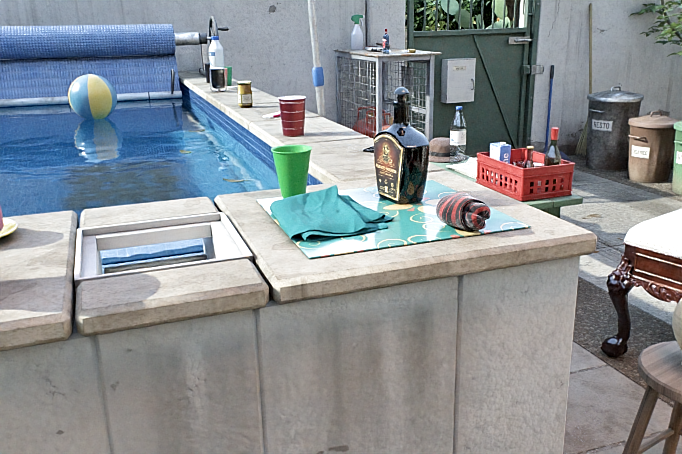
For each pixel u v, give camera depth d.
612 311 2.923
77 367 0.924
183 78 4.192
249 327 0.996
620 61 5.930
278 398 1.047
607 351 2.528
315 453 1.101
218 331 0.980
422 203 1.339
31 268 1.044
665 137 4.882
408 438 1.158
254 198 1.415
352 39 4.814
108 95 3.328
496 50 5.502
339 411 1.093
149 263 1.348
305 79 5.008
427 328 1.107
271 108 2.767
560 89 5.739
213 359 0.990
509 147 3.188
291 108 2.086
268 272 1.018
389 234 1.156
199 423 1.012
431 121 4.459
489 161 3.182
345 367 1.073
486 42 5.451
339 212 1.229
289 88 4.987
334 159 1.778
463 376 1.161
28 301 0.923
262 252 1.092
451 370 1.149
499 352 1.174
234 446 1.044
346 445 1.117
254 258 1.089
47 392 0.920
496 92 5.592
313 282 0.988
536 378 1.220
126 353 0.942
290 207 1.254
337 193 1.304
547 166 2.968
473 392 1.179
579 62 5.786
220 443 1.034
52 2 4.318
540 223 1.209
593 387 2.344
